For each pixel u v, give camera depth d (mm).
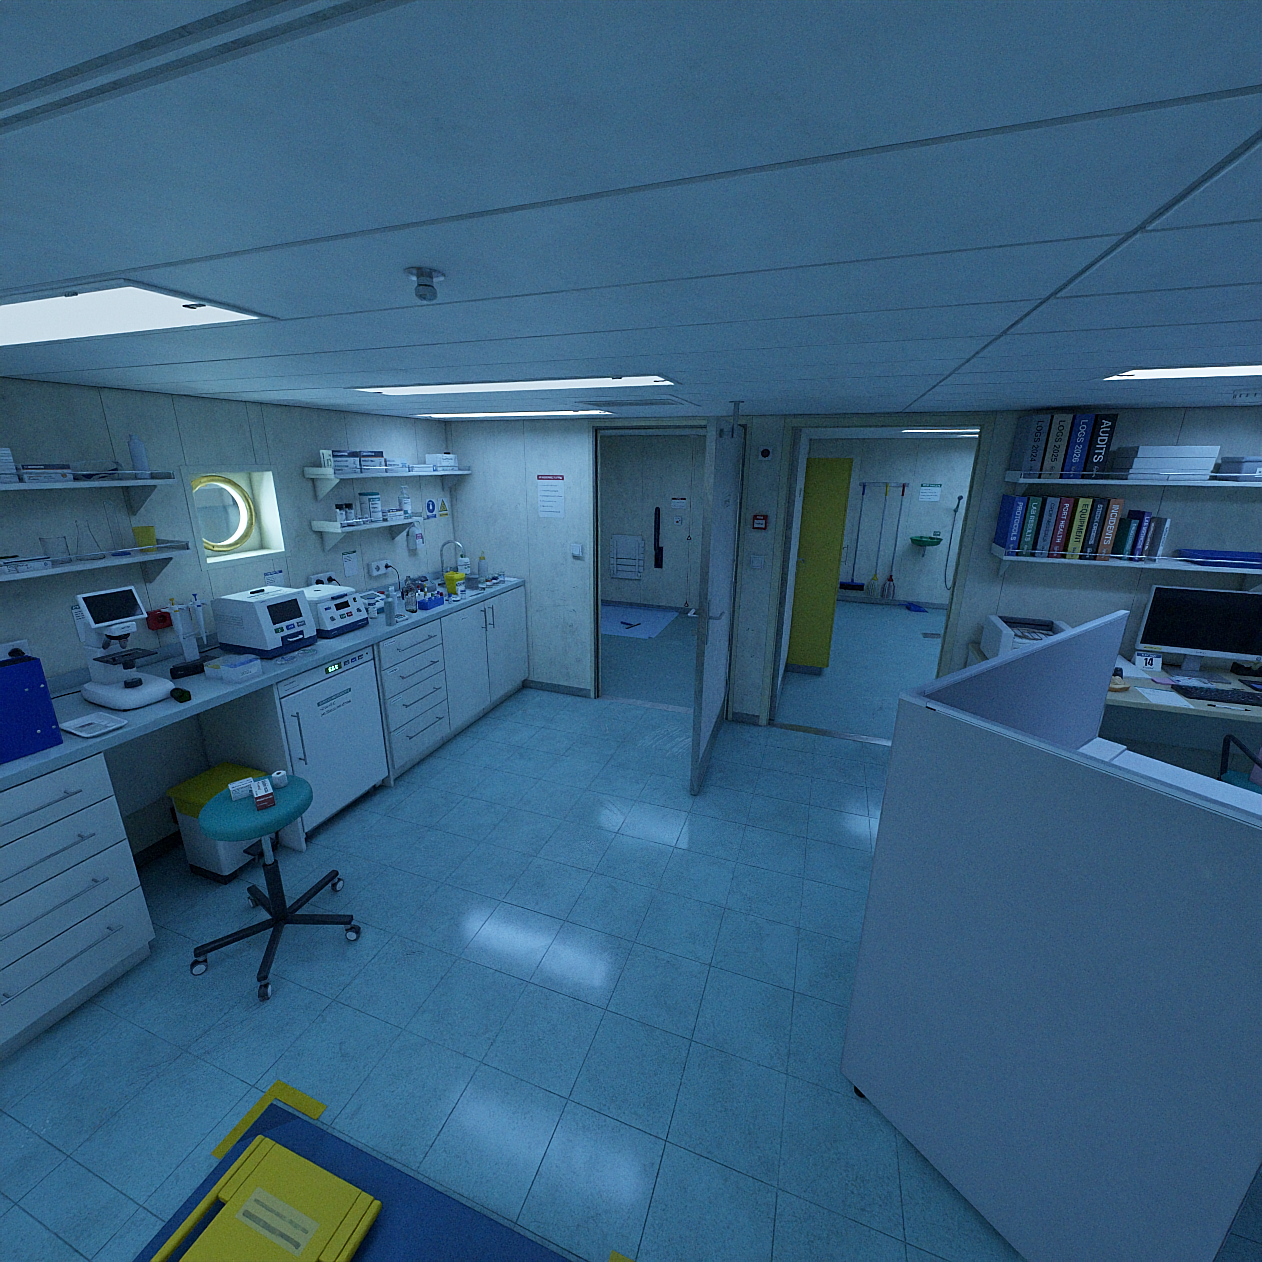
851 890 2425
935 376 1793
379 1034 1807
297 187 564
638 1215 1378
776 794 3117
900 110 432
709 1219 1372
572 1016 1869
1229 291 883
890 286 872
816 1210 1390
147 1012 1873
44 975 1711
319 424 3160
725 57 377
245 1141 1496
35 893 1700
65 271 826
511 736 3746
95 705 2061
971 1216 1381
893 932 1457
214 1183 1409
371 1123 1565
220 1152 1497
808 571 4634
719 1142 1527
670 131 463
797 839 2748
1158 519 2779
